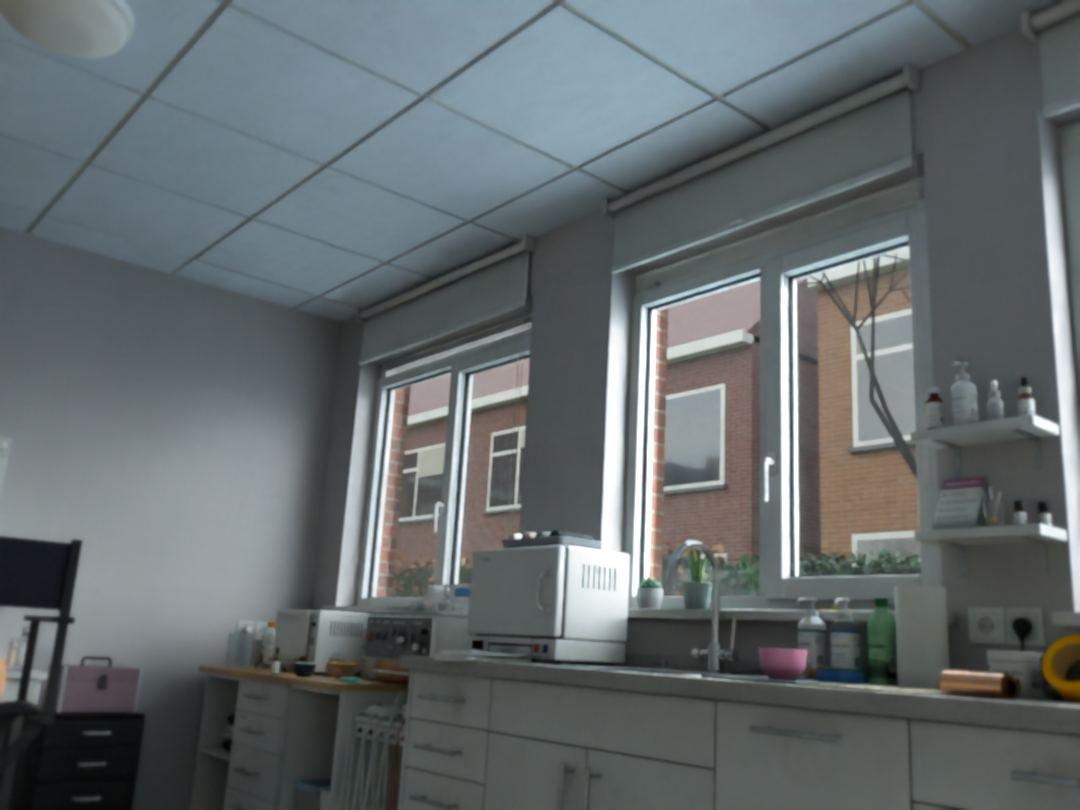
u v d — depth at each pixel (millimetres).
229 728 4257
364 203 3692
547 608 2832
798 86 2784
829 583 2672
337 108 3037
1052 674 1756
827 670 2160
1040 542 2175
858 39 2560
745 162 3085
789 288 3024
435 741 2837
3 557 2250
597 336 3501
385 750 3490
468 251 4090
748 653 2732
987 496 2298
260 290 4697
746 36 2575
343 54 2753
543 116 3017
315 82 2901
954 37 2541
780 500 2851
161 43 2750
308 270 4402
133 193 3717
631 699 2283
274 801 3607
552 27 2582
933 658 2157
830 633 2546
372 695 3488
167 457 4410
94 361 4265
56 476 4097
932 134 2604
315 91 2949
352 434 4778
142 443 4347
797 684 2005
